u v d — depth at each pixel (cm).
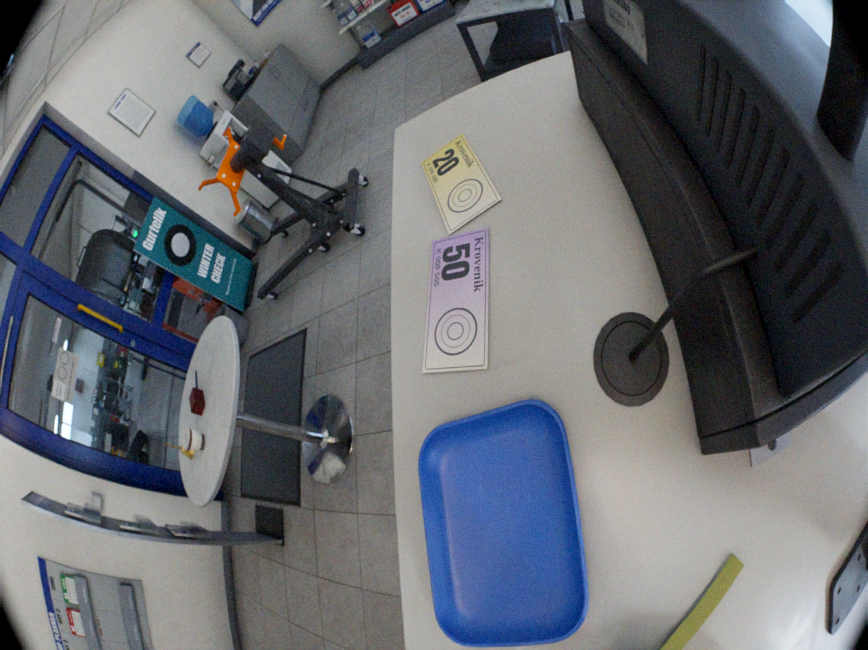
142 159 148.5
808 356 5.9
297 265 200.7
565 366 24.4
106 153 115.5
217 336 101.0
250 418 115.4
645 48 12.9
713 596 12.3
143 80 132.8
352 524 136.3
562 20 164.6
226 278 231.2
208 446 85.8
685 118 12.3
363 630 117.2
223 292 226.7
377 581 121.9
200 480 84.8
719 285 11.7
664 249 19.2
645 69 14.5
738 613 10.7
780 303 7.8
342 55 296.2
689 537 15.7
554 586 19.5
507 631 19.4
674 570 15.5
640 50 13.7
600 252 25.2
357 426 150.0
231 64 235.3
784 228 6.5
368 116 237.5
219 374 92.1
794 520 10.0
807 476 10.2
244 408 207.9
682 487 17.2
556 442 22.3
